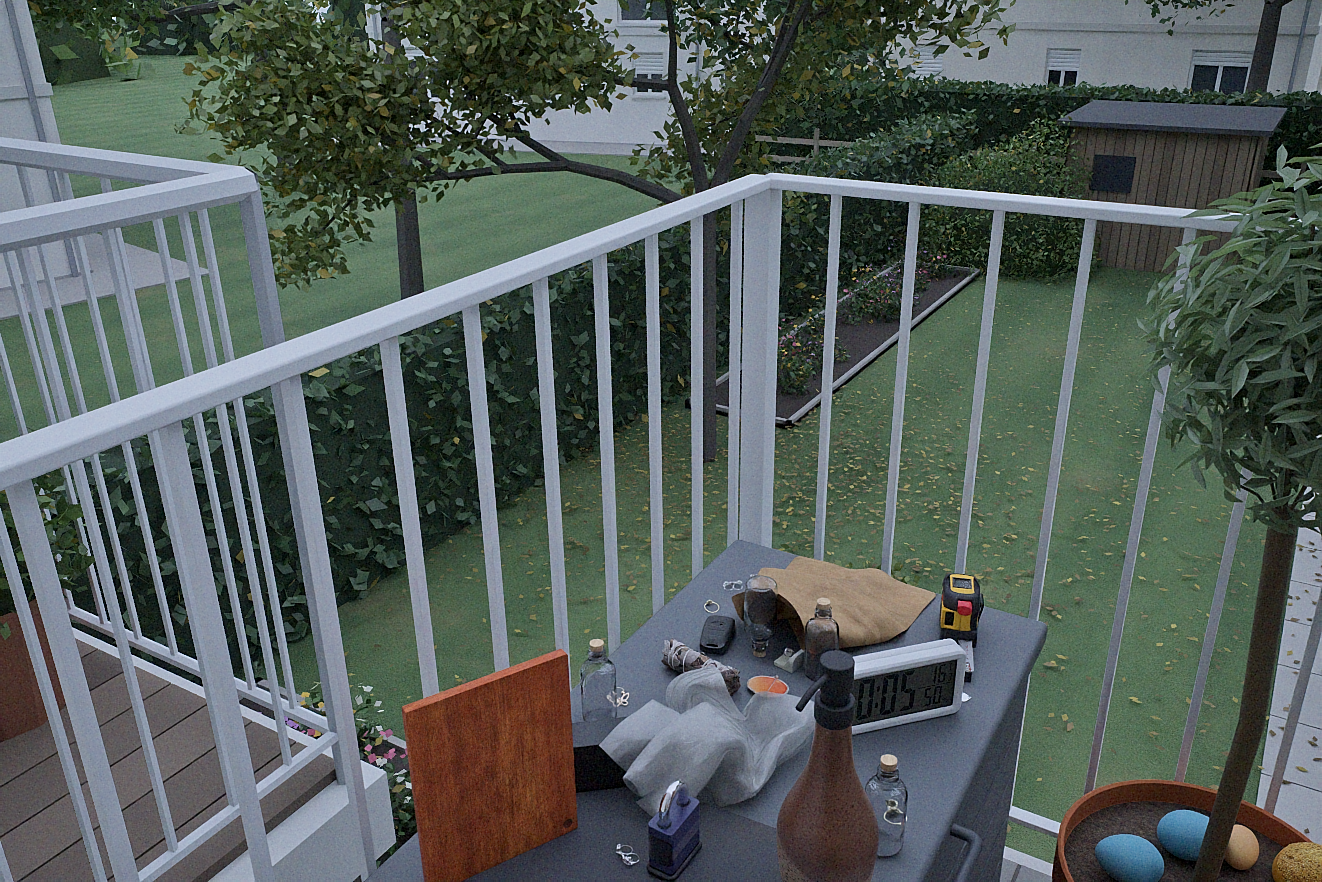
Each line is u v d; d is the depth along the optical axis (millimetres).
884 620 1353
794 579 1413
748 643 1358
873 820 930
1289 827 1384
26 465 684
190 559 827
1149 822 1434
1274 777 1451
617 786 1119
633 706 1247
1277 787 1454
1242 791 1250
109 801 802
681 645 1316
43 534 718
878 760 1159
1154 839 1407
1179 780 1523
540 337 1152
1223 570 1389
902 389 1530
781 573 1425
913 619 1399
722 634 1349
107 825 806
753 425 1664
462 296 1004
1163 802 1467
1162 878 1348
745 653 1339
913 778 1133
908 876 1014
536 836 1042
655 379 1370
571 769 1038
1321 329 961
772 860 1028
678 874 1007
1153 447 1379
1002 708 1237
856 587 1407
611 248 1199
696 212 1346
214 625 852
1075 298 1364
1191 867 1364
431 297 997
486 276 1060
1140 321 1157
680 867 1013
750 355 1623
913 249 1450
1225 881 1344
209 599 842
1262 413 1045
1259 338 993
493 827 1009
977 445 1505
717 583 1488
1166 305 1086
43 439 710
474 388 1074
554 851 1042
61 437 713
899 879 1011
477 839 1003
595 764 1103
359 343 904
